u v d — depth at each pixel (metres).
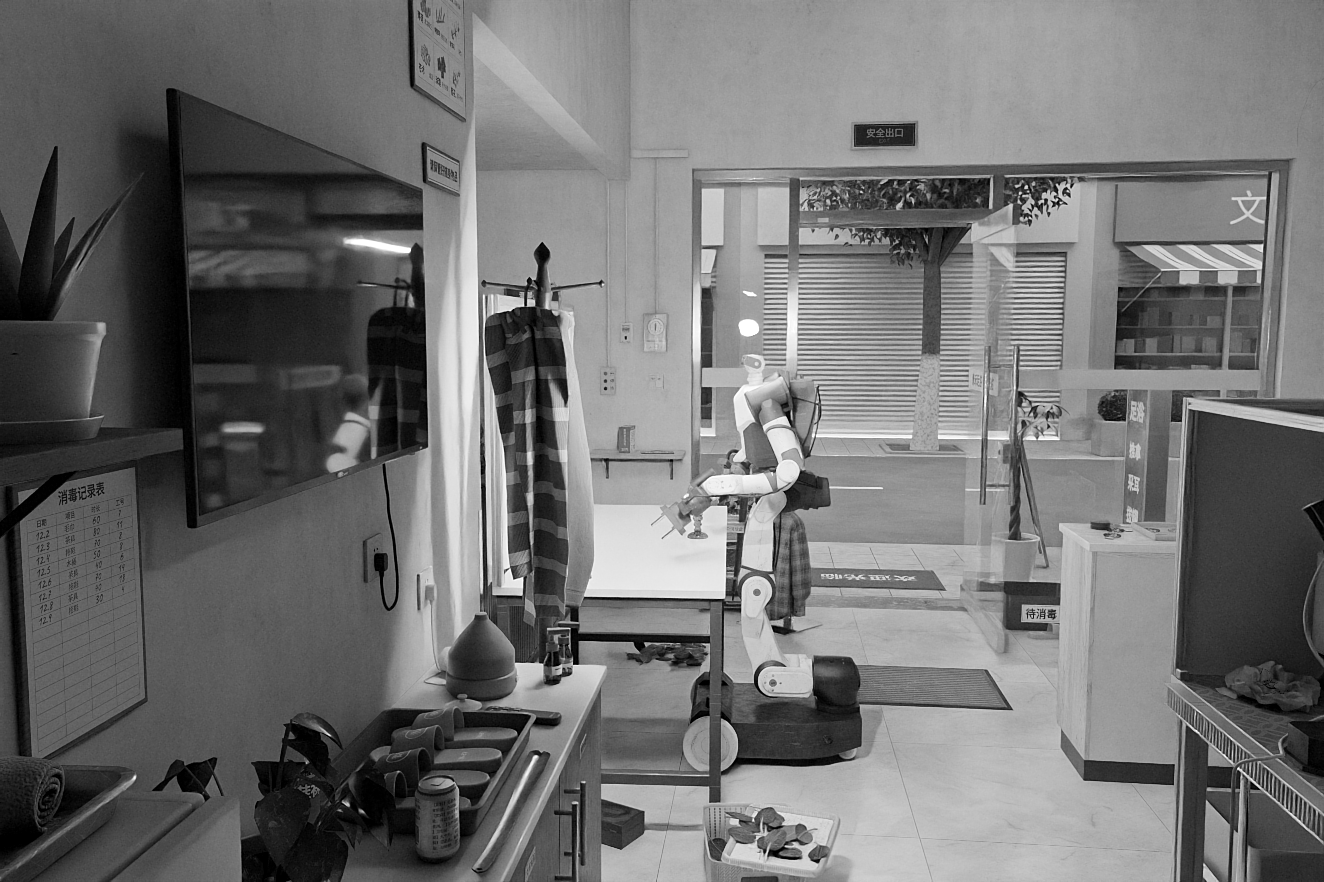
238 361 1.514
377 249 2.039
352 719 2.123
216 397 1.455
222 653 1.616
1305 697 2.005
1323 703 2.029
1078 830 3.524
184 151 1.373
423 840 1.642
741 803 3.374
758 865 2.960
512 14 3.352
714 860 3.302
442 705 2.331
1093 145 5.922
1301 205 5.855
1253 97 5.823
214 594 1.590
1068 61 5.891
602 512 4.725
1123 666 3.845
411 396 2.239
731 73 6.063
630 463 6.343
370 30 2.178
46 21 1.220
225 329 1.477
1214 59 5.822
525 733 2.035
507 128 4.931
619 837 3.368
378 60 2.223
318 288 1.776
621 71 5.760
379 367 2.055
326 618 1.990
